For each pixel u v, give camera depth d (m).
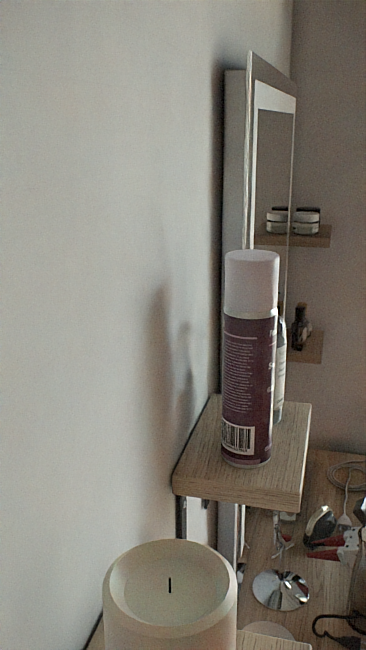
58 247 0.329
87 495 0.397
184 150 0.572
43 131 0.303
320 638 1.139
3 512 0.292
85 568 0.403
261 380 0.585
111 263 0.408
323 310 1.690
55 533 0.353
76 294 0.356
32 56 0.287
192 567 0.326
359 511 1.204
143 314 0.486
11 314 0.286
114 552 0.460
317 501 1.550
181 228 0.583
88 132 0.356
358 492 1.587
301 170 1.589
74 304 0.354
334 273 1.650
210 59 0.650
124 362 0.449
